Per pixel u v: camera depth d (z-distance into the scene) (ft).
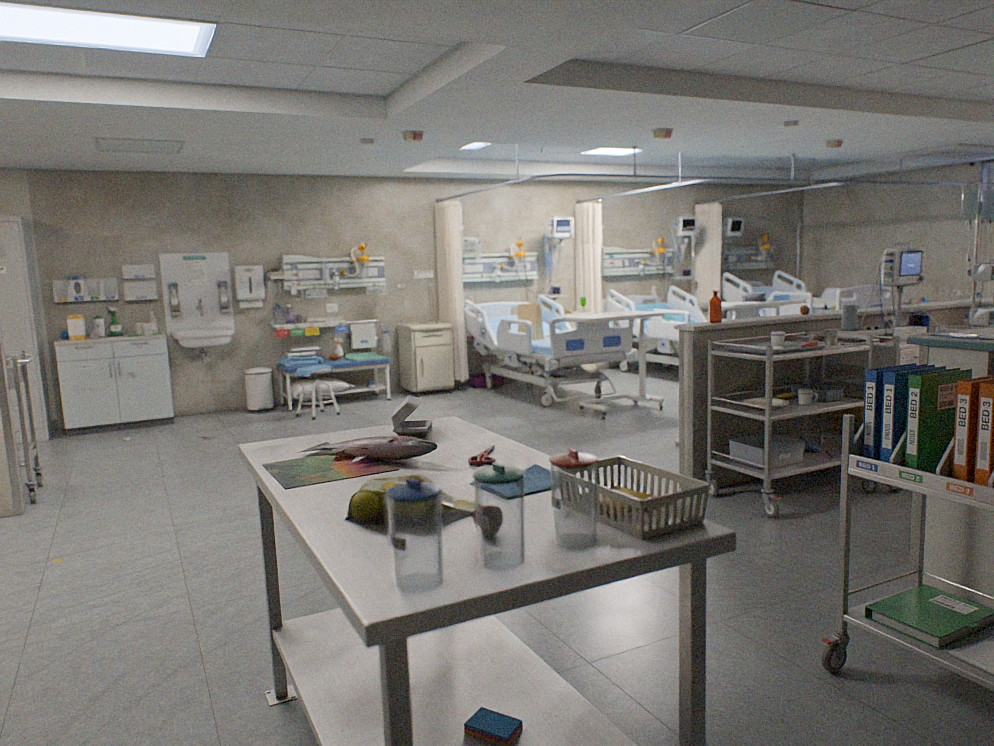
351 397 27.082
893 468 7.371
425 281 27.960
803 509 13.407
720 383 14.613
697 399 14.387
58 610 10.392
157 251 23.788
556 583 4.193
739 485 14.955
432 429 8.150
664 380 28.339
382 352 27.521
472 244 28.646
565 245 30.500
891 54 14.647
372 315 27.191
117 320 23.258
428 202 27.661
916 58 15.021
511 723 5.965
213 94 15.053
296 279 25.638
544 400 23.784
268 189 25.083
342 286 26.247
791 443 14.086
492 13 9.955
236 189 24.633
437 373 26.729
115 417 22.422
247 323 25.268
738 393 14.452
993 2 11.771
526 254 29.372
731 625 9.275
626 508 4.774
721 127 19.285
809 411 13.314
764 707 7.564
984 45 14.218
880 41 13.690
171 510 14.679
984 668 6.911
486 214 28.766
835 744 6.953
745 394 14.945
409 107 15.549
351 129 17.725
